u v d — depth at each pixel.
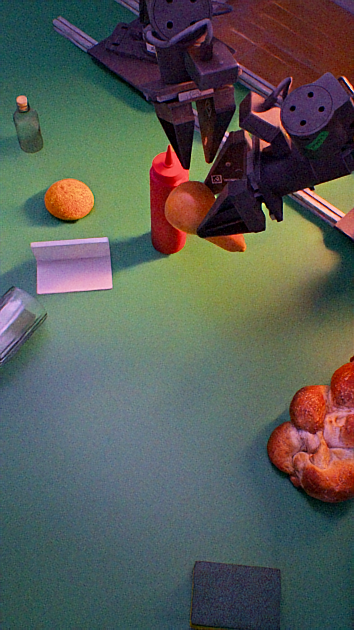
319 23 2.710
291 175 0.821
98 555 0.865
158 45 0.711
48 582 0.849
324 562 0.865
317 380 0.987
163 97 0.776
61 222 1.117
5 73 1.284
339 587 0.851
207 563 0.832
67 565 0.859
